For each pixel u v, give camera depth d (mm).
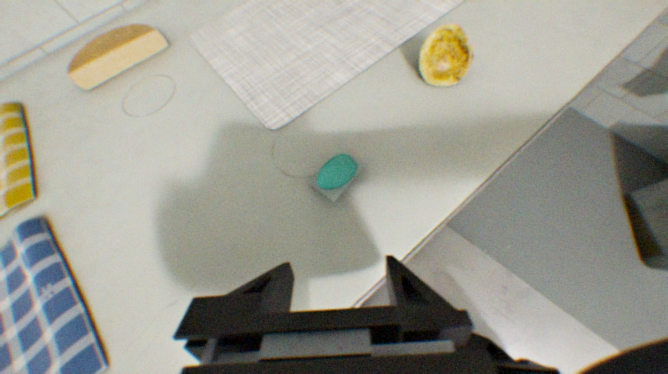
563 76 280
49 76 381
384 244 224
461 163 249
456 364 74
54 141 321
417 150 260
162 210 261
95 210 270
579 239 1029
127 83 353
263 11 386
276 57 339
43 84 374
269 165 271
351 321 88
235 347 96
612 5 319
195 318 95
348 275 216
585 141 1206
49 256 243
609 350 303
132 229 256
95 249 251
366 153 264
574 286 961
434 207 233
